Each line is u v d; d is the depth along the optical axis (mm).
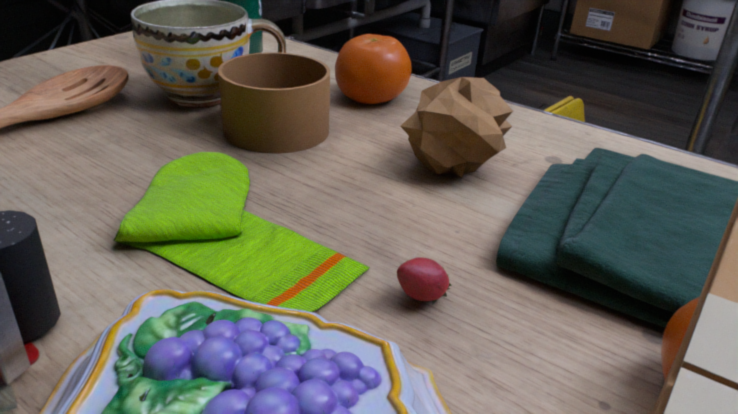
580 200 384
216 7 538
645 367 289
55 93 505
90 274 330
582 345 300
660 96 3137
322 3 1969
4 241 259
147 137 469
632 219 361
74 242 353
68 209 381
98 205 387
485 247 365
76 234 360
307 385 213
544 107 2958
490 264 351
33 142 454
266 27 512
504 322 311
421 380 268
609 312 321
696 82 3336
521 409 265
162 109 513
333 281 328
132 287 322
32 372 272
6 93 527
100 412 214
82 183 408
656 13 3194
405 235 372
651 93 3167
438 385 274
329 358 234
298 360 229
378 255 354
